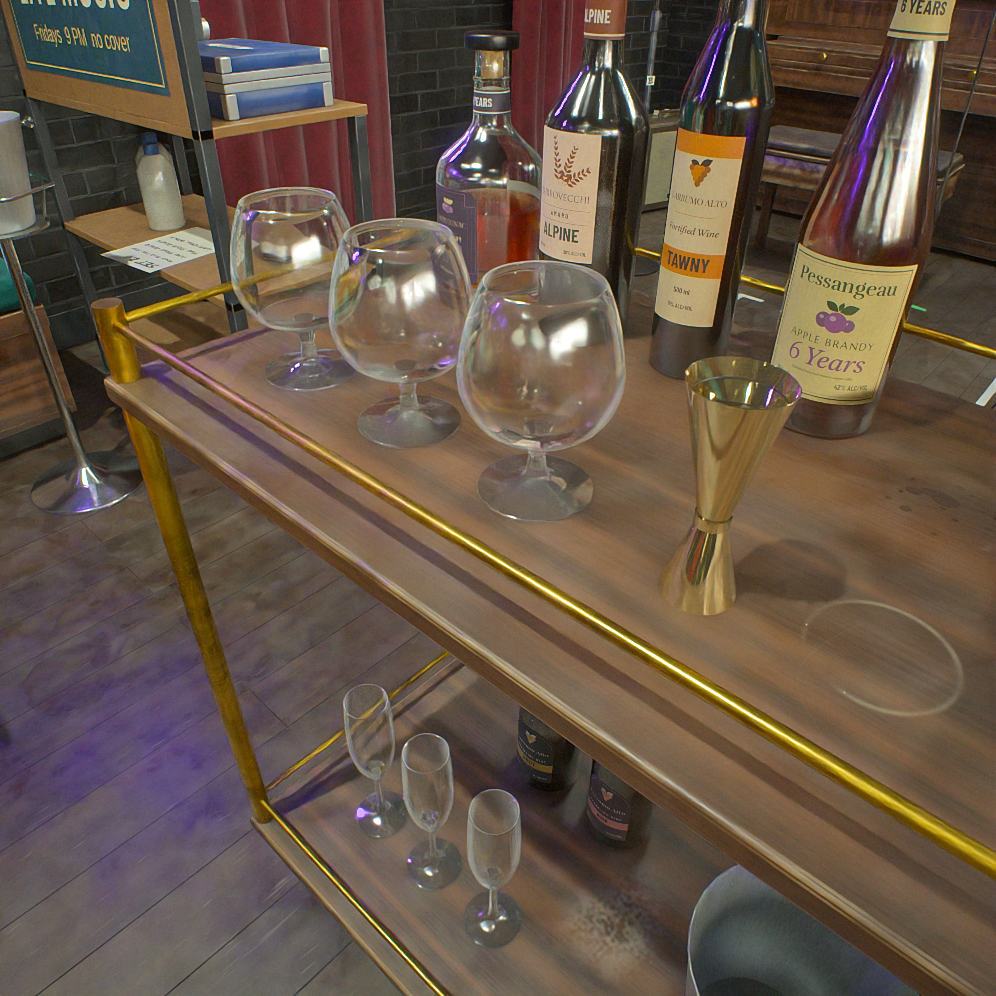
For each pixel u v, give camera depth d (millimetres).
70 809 1143
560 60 3322
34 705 1300
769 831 286
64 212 2046
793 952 748
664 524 440
